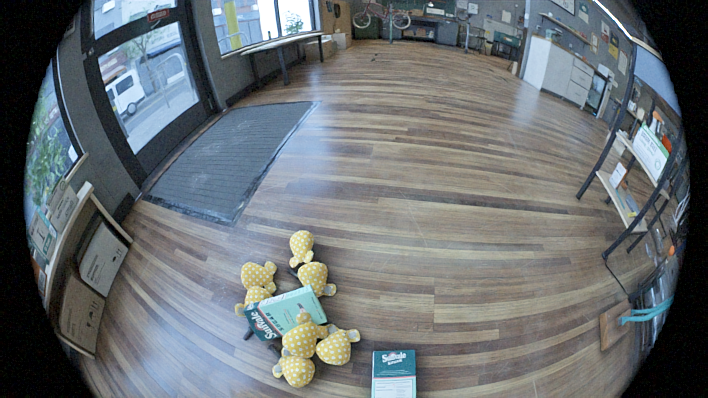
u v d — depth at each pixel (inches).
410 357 13.14
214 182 31.75
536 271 17.92
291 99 57.32
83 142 12.57
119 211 24.68
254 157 36.07
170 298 16.81
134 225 24.80
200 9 32.29
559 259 18.12
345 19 175.22
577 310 12.41
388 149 35.68
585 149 38.24
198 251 22.15
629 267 11.25
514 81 87.24
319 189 29.45
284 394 11.62
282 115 48.66
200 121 51.86
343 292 19.17
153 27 21.75
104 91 15.74
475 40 197.64
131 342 10.15
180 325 14.70
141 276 17.96
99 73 12.07
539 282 16.85
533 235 21.49
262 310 14.83
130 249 20.91
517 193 27.06
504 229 22.81
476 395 10.17
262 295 16.59
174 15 26.22
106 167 20.40
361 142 37.56
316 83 67.79
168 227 24.84
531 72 86.93
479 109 49.75
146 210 27.63
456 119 44.32
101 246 14.35
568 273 16.34
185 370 10.91
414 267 20.66
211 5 35.32
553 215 23.25
